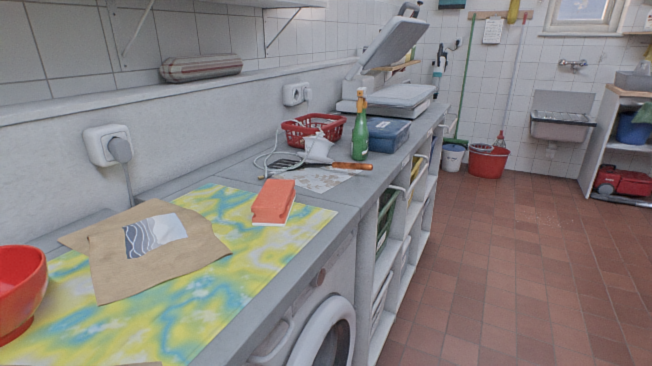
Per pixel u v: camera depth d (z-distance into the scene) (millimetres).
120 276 562
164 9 966
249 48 1310
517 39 3156
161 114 890
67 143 704
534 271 2045
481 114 3512
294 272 586
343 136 1359
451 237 2384
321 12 1747
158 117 884
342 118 1270
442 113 1761
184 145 975
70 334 463
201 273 581
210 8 1110
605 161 3191
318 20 1734
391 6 2702
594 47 2939
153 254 607
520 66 3220
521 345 1559
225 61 1098
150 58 954
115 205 821
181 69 949
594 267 2081
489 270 2053
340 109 1723
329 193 875
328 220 747
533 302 1809
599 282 1955
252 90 1199
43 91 744
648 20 2647
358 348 1252
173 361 426
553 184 3226
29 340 454
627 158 3110
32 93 727
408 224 1620
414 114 1572
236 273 582
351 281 1097
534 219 2617
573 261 2135
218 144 1096
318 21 1736
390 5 2676
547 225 2536
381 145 1158
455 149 3420
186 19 1036
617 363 1475
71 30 771
